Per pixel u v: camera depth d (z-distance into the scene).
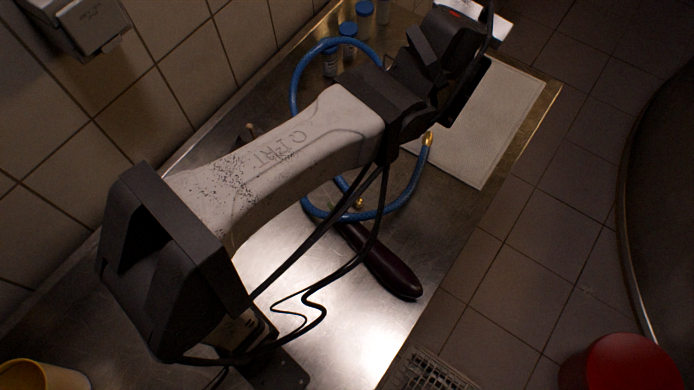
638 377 1.222
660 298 1.452
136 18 0.565
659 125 1.645
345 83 0.383
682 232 1.356
